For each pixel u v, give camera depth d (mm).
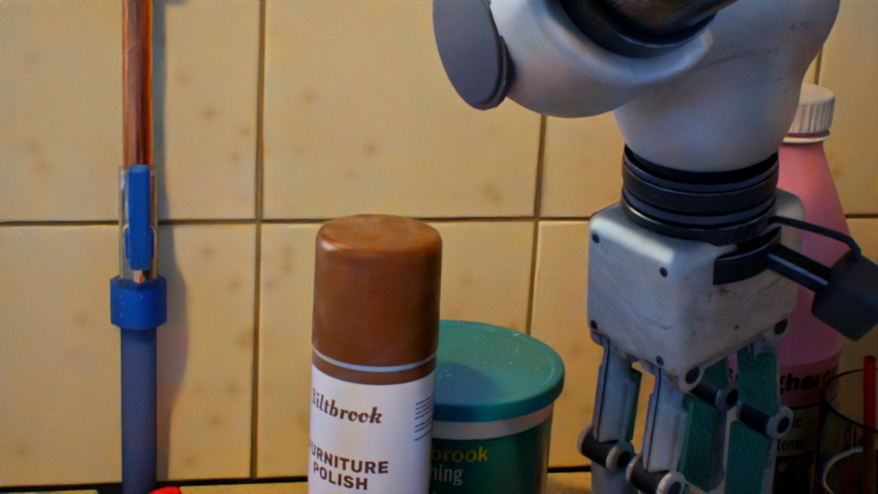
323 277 754
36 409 970
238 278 965
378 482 774
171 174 939
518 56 616
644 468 756
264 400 992
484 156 966
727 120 674
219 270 962
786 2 653
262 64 929
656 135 686
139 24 882
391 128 952
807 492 910
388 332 750
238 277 965
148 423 955
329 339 759
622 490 786
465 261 985
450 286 989
